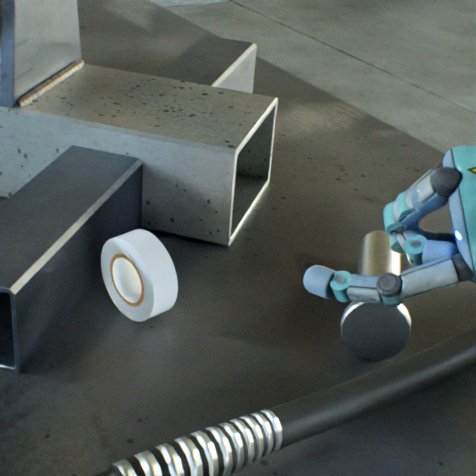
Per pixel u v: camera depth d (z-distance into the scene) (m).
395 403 0.526
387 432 0.503
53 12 0.695
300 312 0.601
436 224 0.725
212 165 0.637
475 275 0.494
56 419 0.493
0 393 0.508
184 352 0.554
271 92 0.960
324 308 0.607
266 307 0.603
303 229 0.701
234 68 0.847
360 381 0.503
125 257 0.562
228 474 0.445
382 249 0.618
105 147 0.657
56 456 0.469
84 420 0.494
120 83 0.727
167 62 1.020
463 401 0.532
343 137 0.867
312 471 0.473
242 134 0.654
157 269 0.551
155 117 0.670
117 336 0.563
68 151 0.654
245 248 0.669
